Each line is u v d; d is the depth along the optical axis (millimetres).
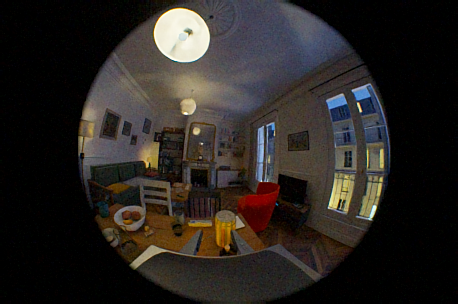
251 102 2292
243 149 3734
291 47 574
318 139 1083
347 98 511
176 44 263
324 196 843
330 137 887
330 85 699
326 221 633
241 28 457
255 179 2941
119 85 596
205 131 3046
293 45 531
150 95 1578
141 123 1815
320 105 983
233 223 348
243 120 3691
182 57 359
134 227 180
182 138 2825
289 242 681
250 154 3185
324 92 852
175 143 2907
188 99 1592
